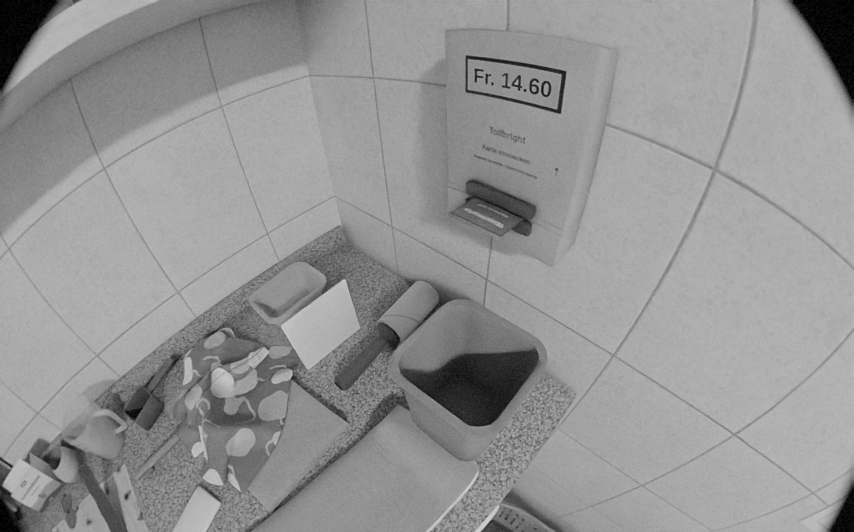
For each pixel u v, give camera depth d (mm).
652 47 158
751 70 112
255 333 535
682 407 310
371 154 477
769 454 221
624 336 332
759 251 174
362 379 470
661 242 245
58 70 122
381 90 379
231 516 324
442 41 277
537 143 226
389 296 582
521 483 846
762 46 93
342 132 495
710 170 179
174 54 288
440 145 372
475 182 292
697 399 288
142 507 307
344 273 629
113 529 265
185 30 278
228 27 321
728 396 251
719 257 207
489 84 221
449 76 241
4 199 169
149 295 432
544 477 708
